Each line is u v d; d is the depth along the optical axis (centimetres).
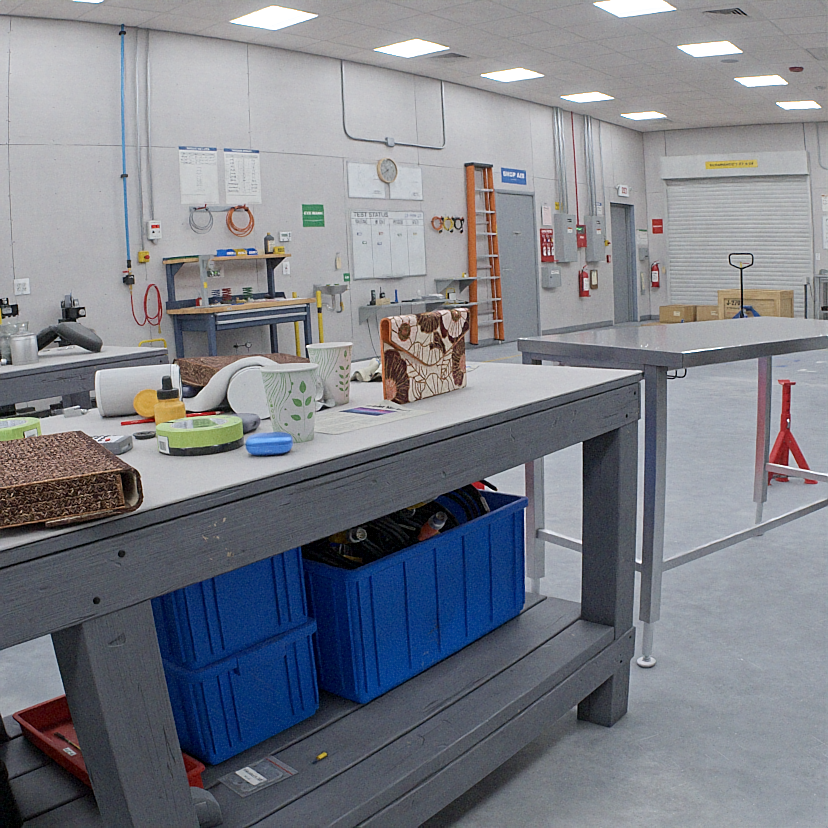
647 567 209.3
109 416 146.5
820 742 168.3
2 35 549.1
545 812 155.2
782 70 859.4
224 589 129.3
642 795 157.9
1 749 131.8
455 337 155.0
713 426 522.6
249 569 133.0
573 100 1103.2
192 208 716.8
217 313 681.1
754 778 158.6
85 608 81.9
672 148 1354.4
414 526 168.4
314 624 143.6
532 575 248.2
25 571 76.3
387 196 908.9
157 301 702.0
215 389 140.1
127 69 642.8
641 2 638.1
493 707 148.4
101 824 112.3
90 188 636.5
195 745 130.7
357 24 700.7
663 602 257.3
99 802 92.6
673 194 1371.7
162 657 130.0
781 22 665.1
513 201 1095.5
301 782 126.0
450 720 144.5
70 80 604.0
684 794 156.4
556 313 1203.1
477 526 170.0
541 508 244.3
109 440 113.6
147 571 87.7
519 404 139.9
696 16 669.0
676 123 1280.3
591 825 149.5
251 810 118.0
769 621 235.7
